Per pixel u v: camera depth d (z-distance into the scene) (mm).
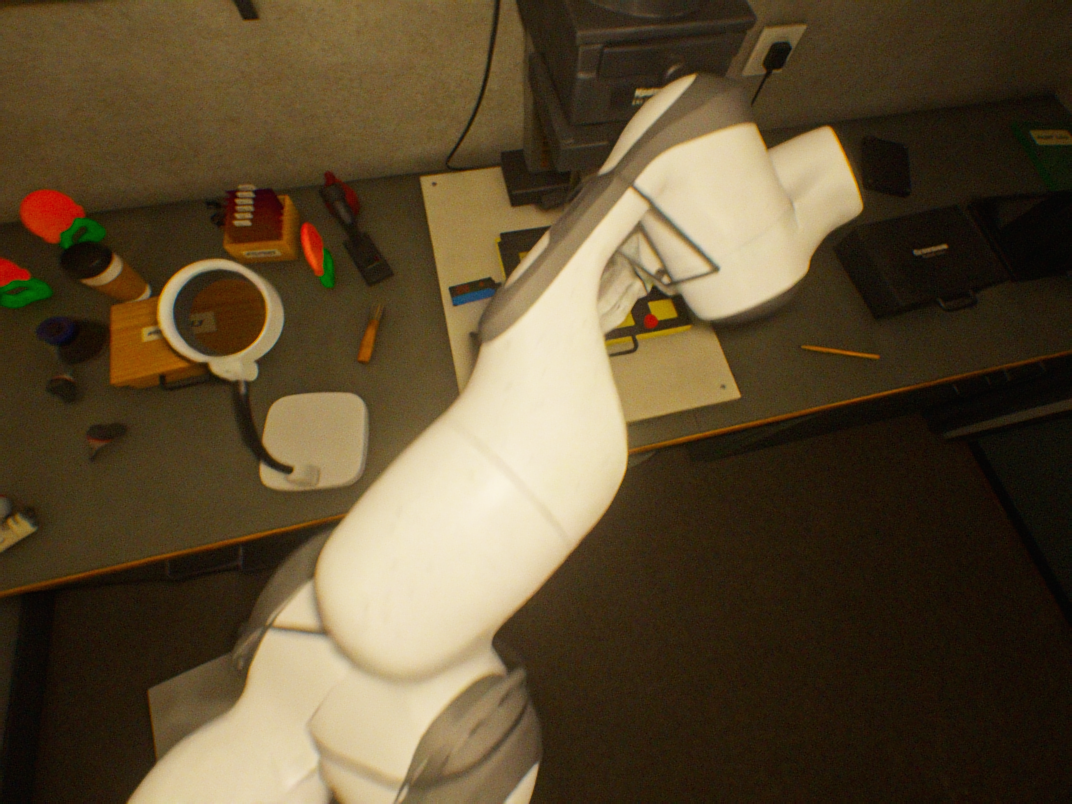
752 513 1588
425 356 746
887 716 1394
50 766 1215
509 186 808
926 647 1472
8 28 547
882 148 975
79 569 603
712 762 1321
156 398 691
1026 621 1522
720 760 1324
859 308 841
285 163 802
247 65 644
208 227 806
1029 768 1371
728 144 277
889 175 947
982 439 1673
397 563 193
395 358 741
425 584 192
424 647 194
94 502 633
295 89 690
